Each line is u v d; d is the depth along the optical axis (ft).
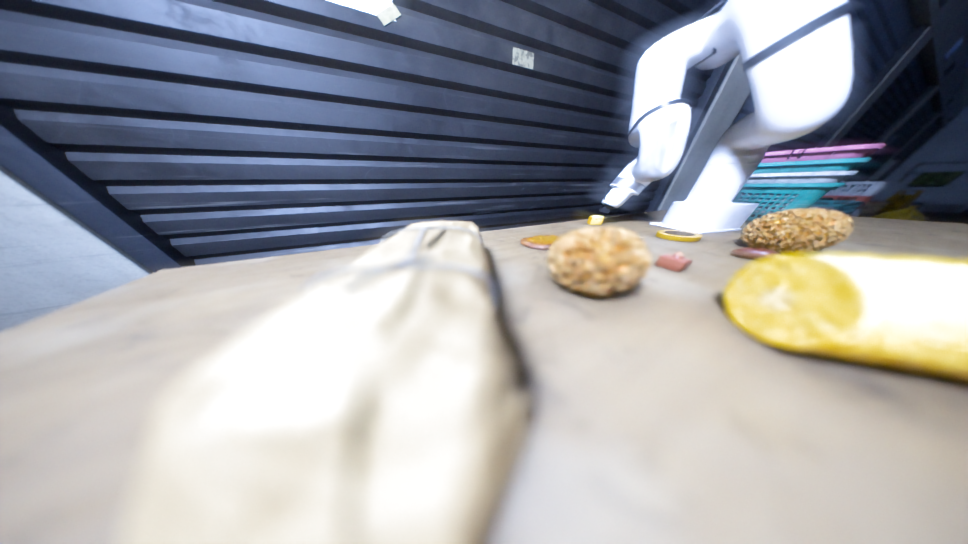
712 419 0.312
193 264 1.689
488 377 0.202
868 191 4.775
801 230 0.913
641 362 0.413
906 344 0.304
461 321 0.249
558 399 0.344
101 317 0.584
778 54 0.836
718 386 0.362
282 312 0.280
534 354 0.436
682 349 0.443
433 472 0.169
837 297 0.346
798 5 0.757
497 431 0.200
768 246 1.019
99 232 1.333
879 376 0.376
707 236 1.351
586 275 0.564
